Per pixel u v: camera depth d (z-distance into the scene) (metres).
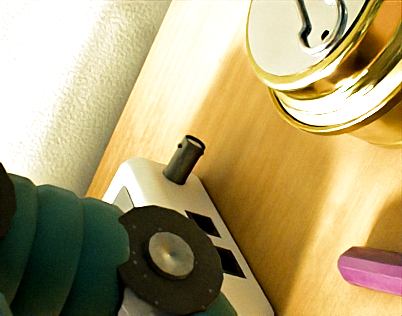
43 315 0.062
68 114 0.418
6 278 0.060
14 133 0.409
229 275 0.247
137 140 0.371
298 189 0.252
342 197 0.233
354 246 0.211
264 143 0.277
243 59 0.308
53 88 0.409
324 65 0.184
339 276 0.224
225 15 0.333
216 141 0.307
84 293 0.063
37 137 0.415
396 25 0.179
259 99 0.289
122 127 0.391
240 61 0.310
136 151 0.368
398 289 0.192
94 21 0.405
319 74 0.186
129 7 0.411
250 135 0.287
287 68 0.196
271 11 0.211
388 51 0.181
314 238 0.238
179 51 0.361
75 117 0.420
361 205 0.225
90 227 0.065
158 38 0.386
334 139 0.245
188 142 0.284
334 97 0.193
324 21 0.188
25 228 0.061
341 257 0.206
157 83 0.371
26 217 0.062
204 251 0.071
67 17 0.398
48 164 0.423
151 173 0.286
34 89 0.405
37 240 0.062
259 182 0.273
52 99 0.411
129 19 0.413
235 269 0.253
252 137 0.285
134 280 0.064
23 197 0.064
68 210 0.065
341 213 0.231
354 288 0.217
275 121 0.276
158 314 0.064
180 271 0.067
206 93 0.326
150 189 0.277
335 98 0.193
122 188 0.292
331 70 0.184
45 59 0.401
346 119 0.195
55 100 0.412
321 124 0.203
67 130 0.421
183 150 0.285
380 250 0.204
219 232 0.271
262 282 0.254
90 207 0.067
